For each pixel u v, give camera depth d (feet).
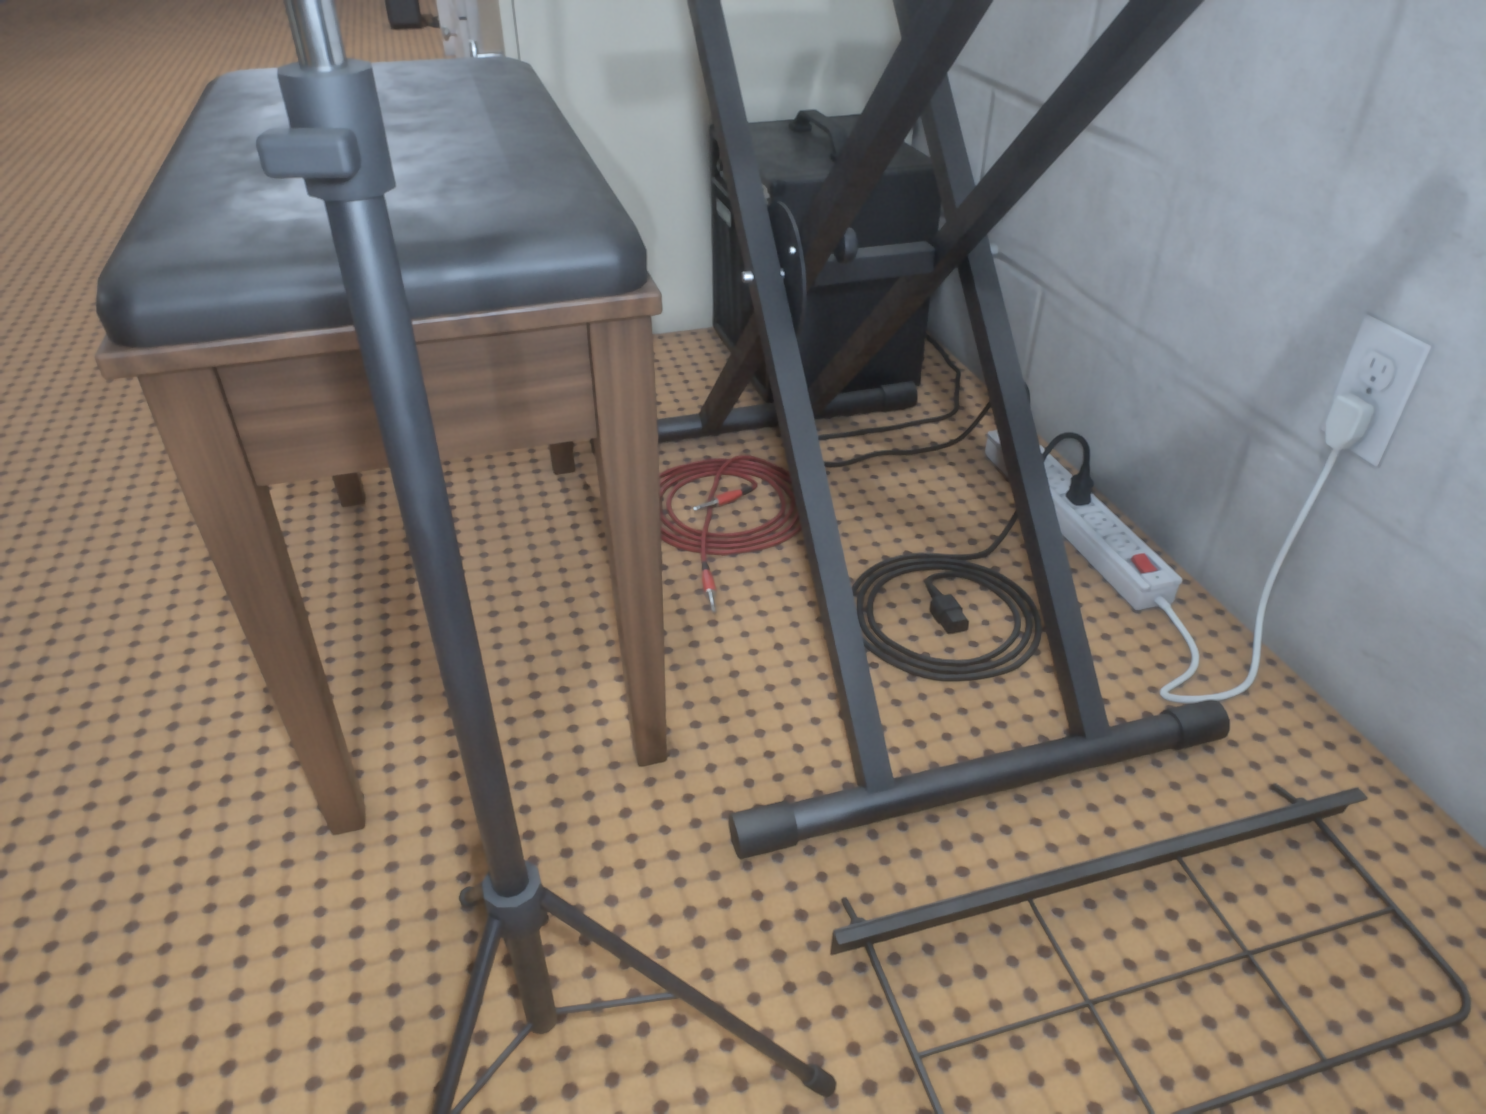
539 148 2.458
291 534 3.960
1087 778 2.968
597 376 2.196
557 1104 2.221
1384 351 2.785
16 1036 2.342
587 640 3.458
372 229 1.043
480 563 3.809
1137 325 3.796
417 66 3.210
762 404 4.594
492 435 2.223
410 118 2.672
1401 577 2.874
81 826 2.825
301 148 0.910
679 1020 2.375
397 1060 2.298
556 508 4.109
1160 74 3.449
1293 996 2.424
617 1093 2.240
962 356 5.168
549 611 3.582
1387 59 2.639
